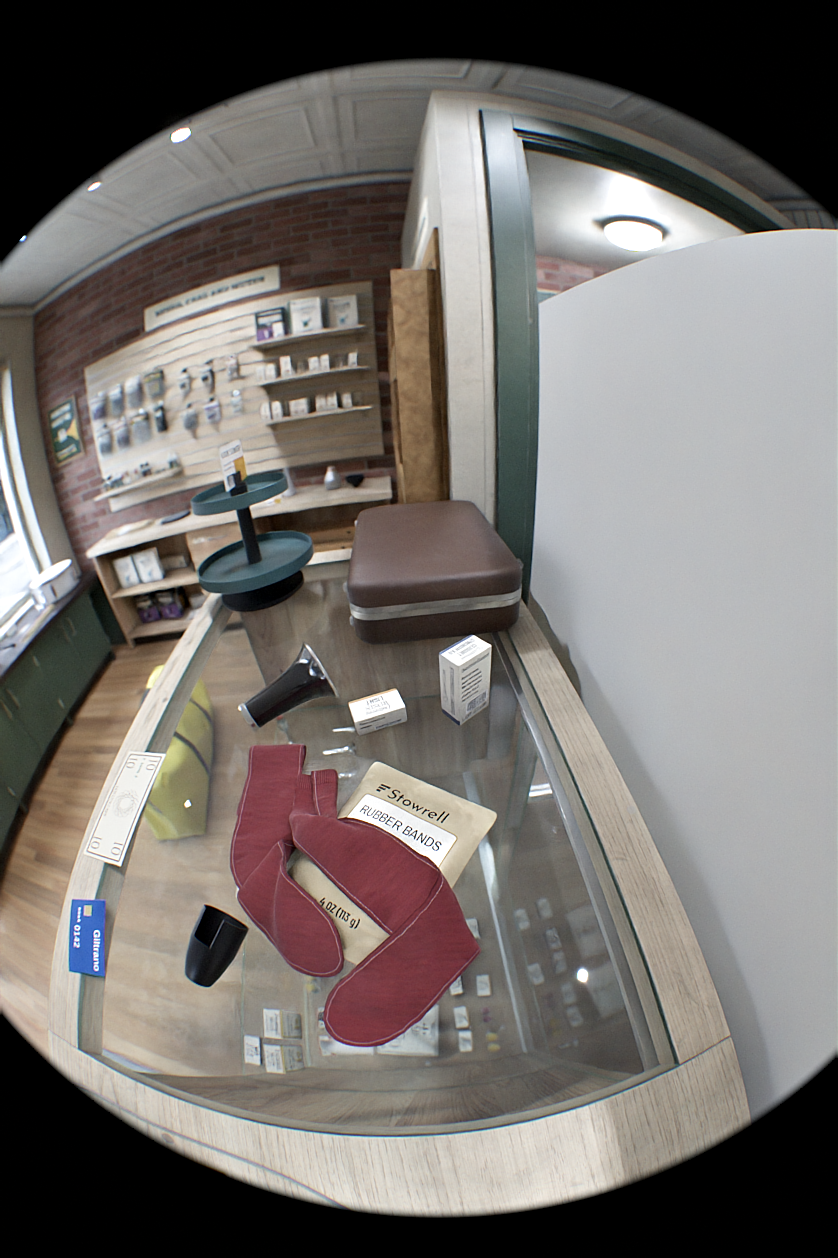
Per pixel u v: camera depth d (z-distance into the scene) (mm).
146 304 1320
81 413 1582
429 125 371
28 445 1421
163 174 485
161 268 1200
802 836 162
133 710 1762
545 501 622
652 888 258
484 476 912
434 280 668
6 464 1314
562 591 601
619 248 1221
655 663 363
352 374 1879
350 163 952
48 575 1650
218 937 203
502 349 724
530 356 750
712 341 191
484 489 931
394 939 221
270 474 671
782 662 197
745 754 233
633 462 350
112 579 2042
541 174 656
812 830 155
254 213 1148
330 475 2030
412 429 882
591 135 322
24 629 1417
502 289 638
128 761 377
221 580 631
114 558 2062
